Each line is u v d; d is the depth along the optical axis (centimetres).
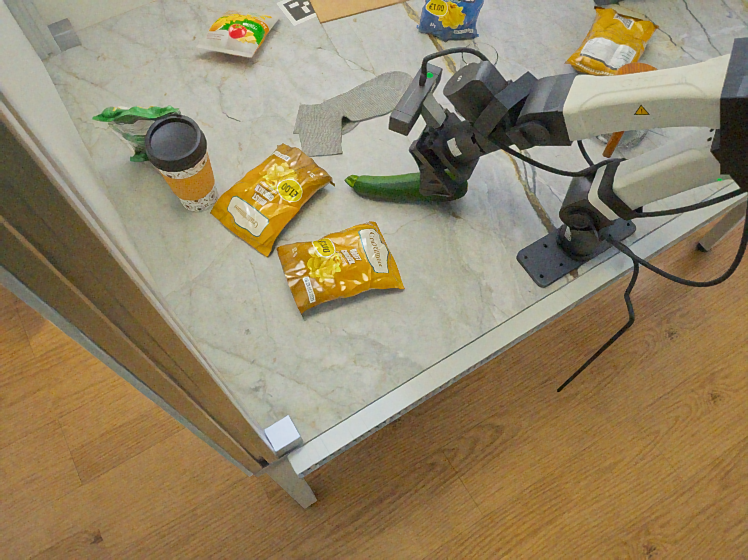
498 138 80.8
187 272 95.2
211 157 104.9
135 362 38.7
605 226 85.7
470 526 144.8
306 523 144.9
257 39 111.6
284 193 96.7
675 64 115.1
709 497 148.1
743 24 119.9
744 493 148.5
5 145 21.1
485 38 117.8
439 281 94.8
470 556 142.0
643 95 66.3
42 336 165.2
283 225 96.0
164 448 152.3
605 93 69.4
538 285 94.3
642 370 162.0
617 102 68.2
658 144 106.8
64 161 65.8
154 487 148.2
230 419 58.1
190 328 91.1
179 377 46.3
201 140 87.8
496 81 76.6
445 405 157.6
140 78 112.7
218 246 97.2
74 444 152.6
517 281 94.8
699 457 152.2
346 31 118.3
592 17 120.5
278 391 86.9
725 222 164.8
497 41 117.4
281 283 94.4
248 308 92.5
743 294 172.0
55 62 114.3
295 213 96.8
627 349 164.6
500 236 98.4
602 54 110.4
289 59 115.0
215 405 52.9
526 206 100.9
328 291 89.2
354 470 150.3
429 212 100.3
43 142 25.8
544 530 144.5
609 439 154.0
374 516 145.7
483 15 120.5
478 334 90.9
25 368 161.2
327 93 111.4
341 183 102.7
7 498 146.9
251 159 104.8
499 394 158.9
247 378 87.7
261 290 93.9
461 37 116.6
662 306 170.3
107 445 152.6
